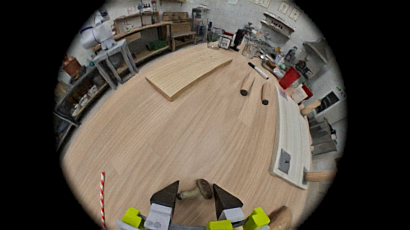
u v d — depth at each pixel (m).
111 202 0.068
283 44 1.545
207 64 0.253
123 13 0.592
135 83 0.208
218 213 0.067
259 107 0.223
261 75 0.329
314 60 1.014
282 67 0.479
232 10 1.611
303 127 0.201
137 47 1.480
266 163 0.149
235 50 0.433
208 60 0.269
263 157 0.156
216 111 0.195
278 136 0.170
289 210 0.065
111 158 0.112
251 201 0.108
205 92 0.217
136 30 0.846
